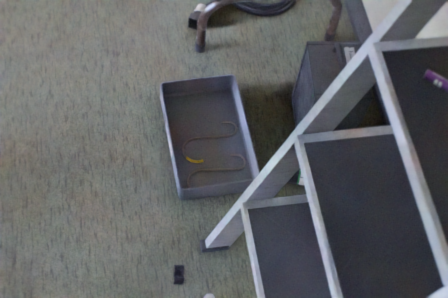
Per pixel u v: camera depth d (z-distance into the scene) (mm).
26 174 1770
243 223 1489
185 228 1727
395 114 1019
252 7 2082
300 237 1460
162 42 2004
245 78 1961
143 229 1718
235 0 1833
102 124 1857
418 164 979
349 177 1249
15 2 2039
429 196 955
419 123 1011
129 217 1731
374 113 1933
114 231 1710
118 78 1933
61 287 1633
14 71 1921
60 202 1738
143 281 1653
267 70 1980
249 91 1941
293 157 1363
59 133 1835
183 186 1778
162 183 1783
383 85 1051
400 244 1191
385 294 1146
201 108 1898
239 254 1703
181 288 1651
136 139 1841
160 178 1790
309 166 1255
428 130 1006
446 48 1083
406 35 1082
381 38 1079
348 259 1171
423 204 955
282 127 1890
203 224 1735
